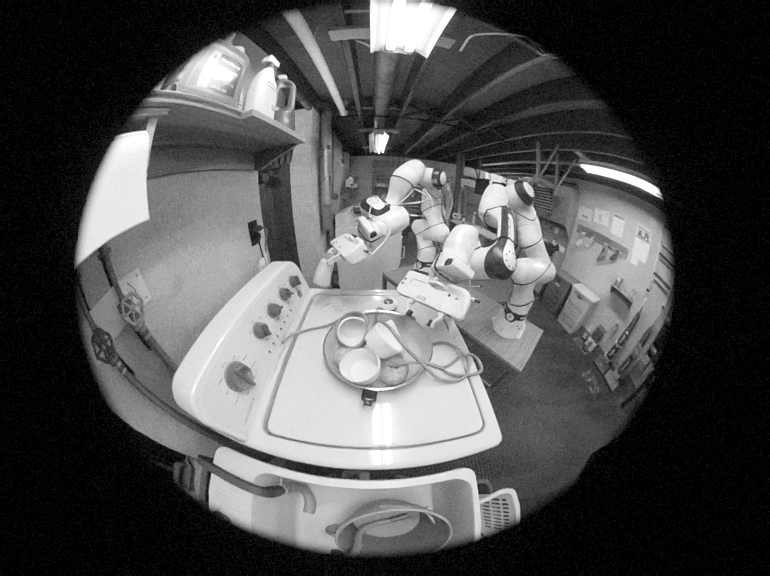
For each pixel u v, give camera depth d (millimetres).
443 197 2952
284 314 540
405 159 3548
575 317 1377
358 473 483
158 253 220
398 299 710
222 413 192
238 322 345
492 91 605
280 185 1349
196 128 147
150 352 162
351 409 321
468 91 621
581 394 642
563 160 990
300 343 491
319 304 667
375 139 1852
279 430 248
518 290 577
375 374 331
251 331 377
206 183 343
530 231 519
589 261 1330
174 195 234
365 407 327
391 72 543
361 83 834
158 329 208
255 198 640
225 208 466
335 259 544
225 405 211
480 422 265
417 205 4125
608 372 570
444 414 300
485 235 1961
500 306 872
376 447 244
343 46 251
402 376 363
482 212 509
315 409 312
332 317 604
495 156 2351
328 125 1201
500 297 2272
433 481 172
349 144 3106
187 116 87
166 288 252
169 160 161
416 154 3563
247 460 170
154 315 202
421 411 314
